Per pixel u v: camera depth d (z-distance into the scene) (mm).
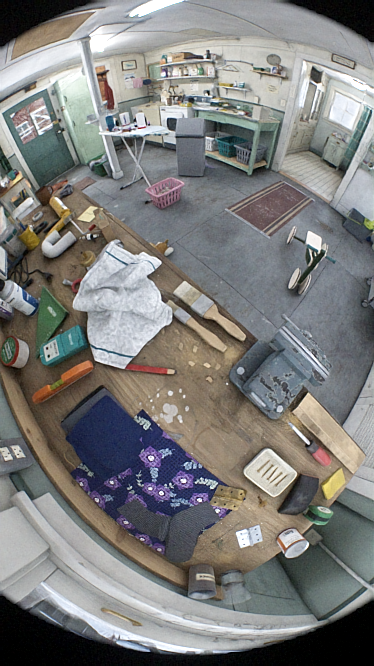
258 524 289
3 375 377
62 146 2171
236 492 330
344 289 1537
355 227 1719
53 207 664
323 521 220
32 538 94
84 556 135
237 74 1127
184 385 435
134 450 370
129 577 134
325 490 295
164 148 2696
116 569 143
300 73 641
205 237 1750
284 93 1082
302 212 1939
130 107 2305
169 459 369
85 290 481
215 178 2178
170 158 2480
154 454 374
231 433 391
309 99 1553
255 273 1595
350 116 1443
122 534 267
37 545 87
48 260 591
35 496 201
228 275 1589
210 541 274
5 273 464
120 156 2674
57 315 492
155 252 573
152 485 343
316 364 320
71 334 452
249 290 1536
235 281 1568
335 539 325
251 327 1424
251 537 267
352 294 1518
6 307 477
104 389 416
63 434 384
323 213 1965
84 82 1081
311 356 325
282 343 337
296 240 1749
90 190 2225
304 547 183
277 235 1767
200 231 1781
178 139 1675
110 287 482
